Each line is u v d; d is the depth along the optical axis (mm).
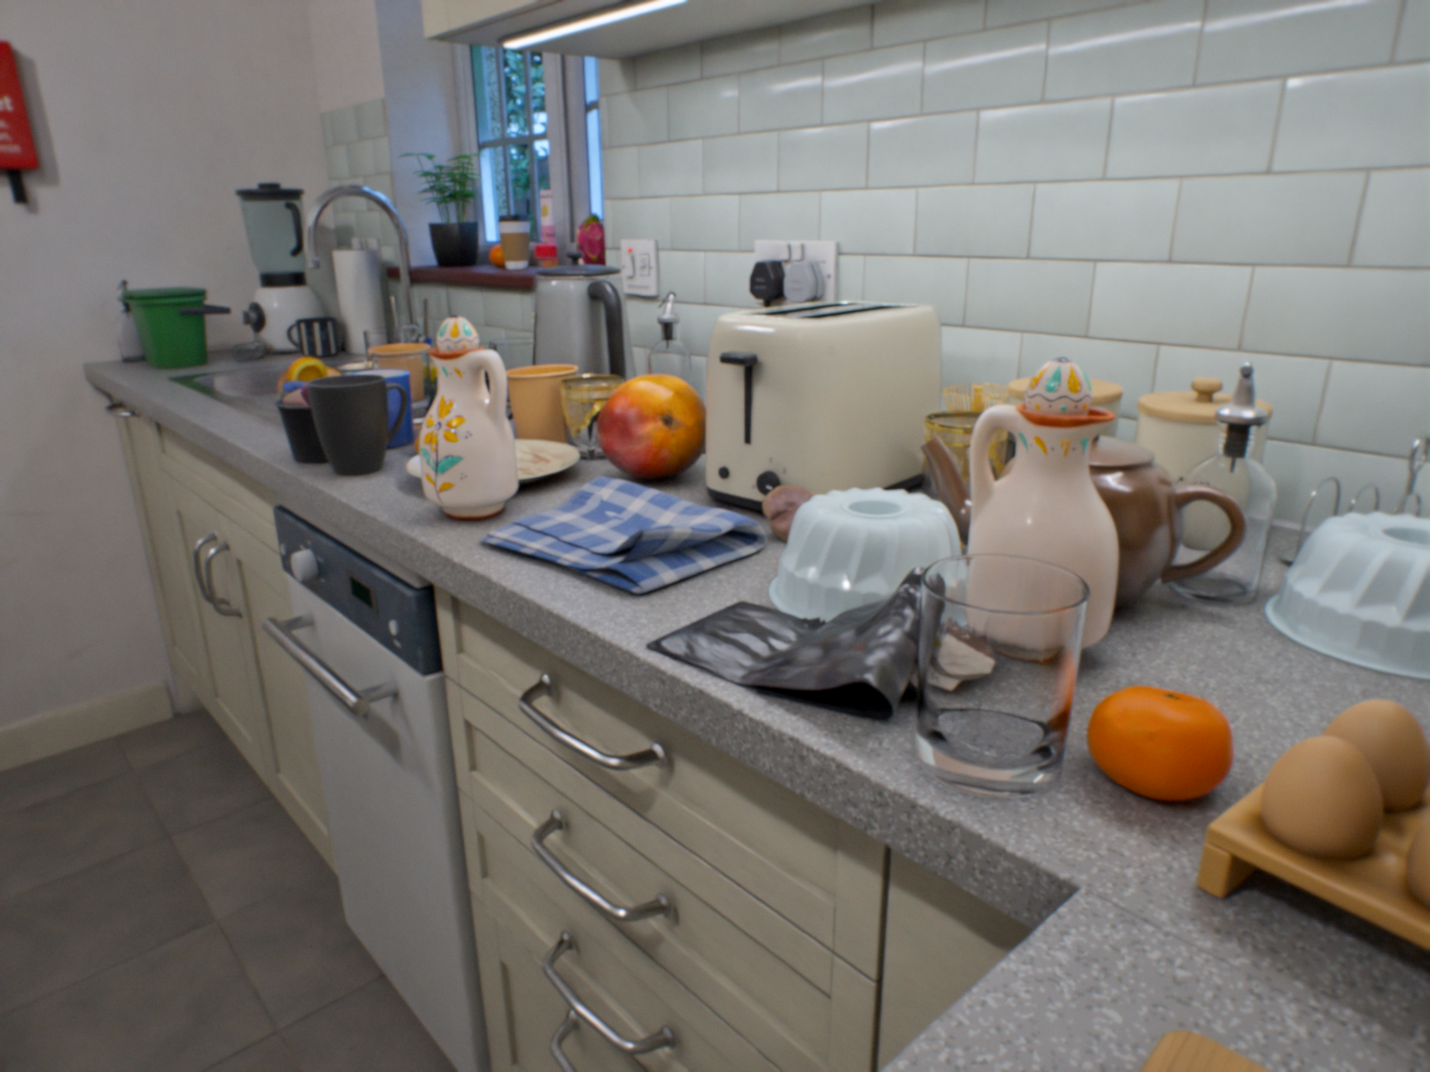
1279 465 882
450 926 1155
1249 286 869
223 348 2312
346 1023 1484
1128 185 928
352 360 2075
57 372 2099
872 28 1106
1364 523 667
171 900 1762
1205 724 465
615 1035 829
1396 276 783
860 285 1203
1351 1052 336
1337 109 788
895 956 587
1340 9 772
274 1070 1404
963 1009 357
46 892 1790
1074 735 542
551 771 889
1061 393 572
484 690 962
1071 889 425
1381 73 761
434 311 2102
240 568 1634
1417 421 795
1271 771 404
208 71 2153
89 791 2109
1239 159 850
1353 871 378
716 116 1324
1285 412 869
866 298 1201
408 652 1039
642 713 760
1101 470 670
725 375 934
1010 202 1025
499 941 1092
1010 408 599
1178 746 458
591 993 935
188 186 2181
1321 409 848
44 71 1962
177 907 1744
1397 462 812
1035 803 481
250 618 1665
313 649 1329
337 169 2325
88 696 2294
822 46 1163
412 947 1296
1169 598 730
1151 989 364
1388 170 773
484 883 1085
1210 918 400
